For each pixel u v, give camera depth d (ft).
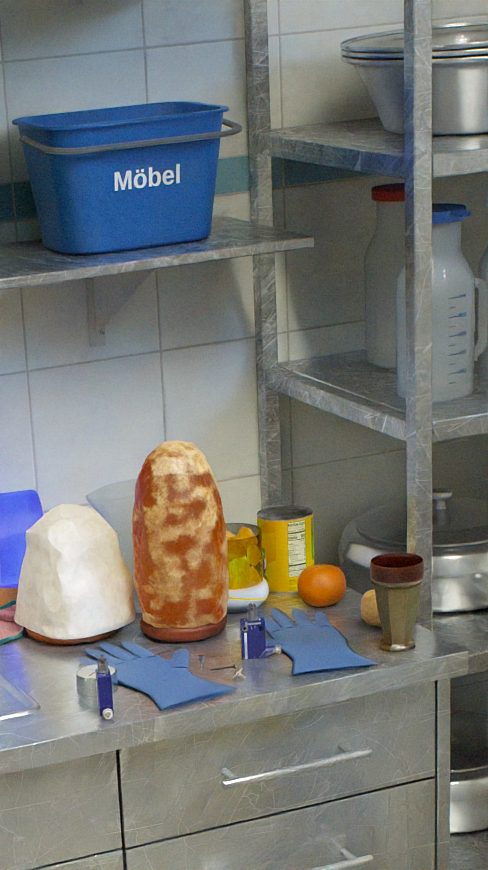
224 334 9.539
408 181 8.038
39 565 8.604
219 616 8.583
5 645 8.719
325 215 9.521
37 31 8.722
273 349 9.558
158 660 8.374
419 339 8.250
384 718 8.393
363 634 8.539
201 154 8.461
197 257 8.401
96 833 8.066
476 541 9.324
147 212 8.486
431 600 8.712
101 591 8.564
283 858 8.447
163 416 9.568
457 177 9.708
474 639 9.068
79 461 9.487
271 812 8.345
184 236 8.599
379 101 8.632
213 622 8.567
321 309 9.682
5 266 8.389
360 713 8.339
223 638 8.612
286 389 9.410
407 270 8.185
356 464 10.047
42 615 8.627
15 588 9.055
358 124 9.186
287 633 8.570
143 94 8.992
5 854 7.945
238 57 9.096
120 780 8.031
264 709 8.003
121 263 8.288
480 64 8.234
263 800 8.309
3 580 9.047
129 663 8.361
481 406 8.593
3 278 8.127
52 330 9.215
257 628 8.302
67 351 9.277
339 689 8.102
